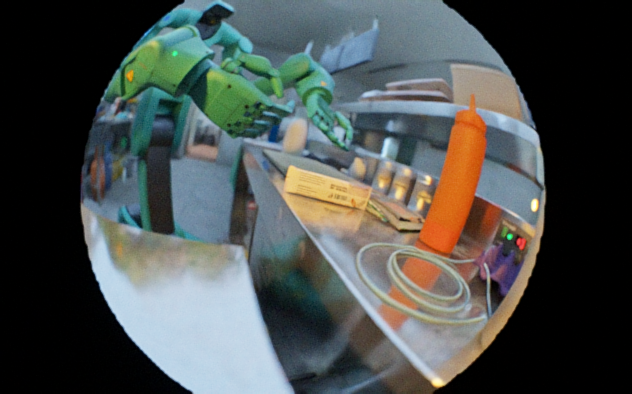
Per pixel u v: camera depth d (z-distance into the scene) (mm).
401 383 61
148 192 484
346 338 134
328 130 356
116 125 1295
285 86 546
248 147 891
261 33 2851
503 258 219
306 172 329
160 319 51
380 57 2934
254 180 603
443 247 240
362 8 1548
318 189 336
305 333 207
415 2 925
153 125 445
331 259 169
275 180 397
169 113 527
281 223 290
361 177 699
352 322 123
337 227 247
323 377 150
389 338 90
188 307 69
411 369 63
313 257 191
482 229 332
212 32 442
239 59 189
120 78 110
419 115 557
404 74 3252
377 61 3155
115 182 1521
